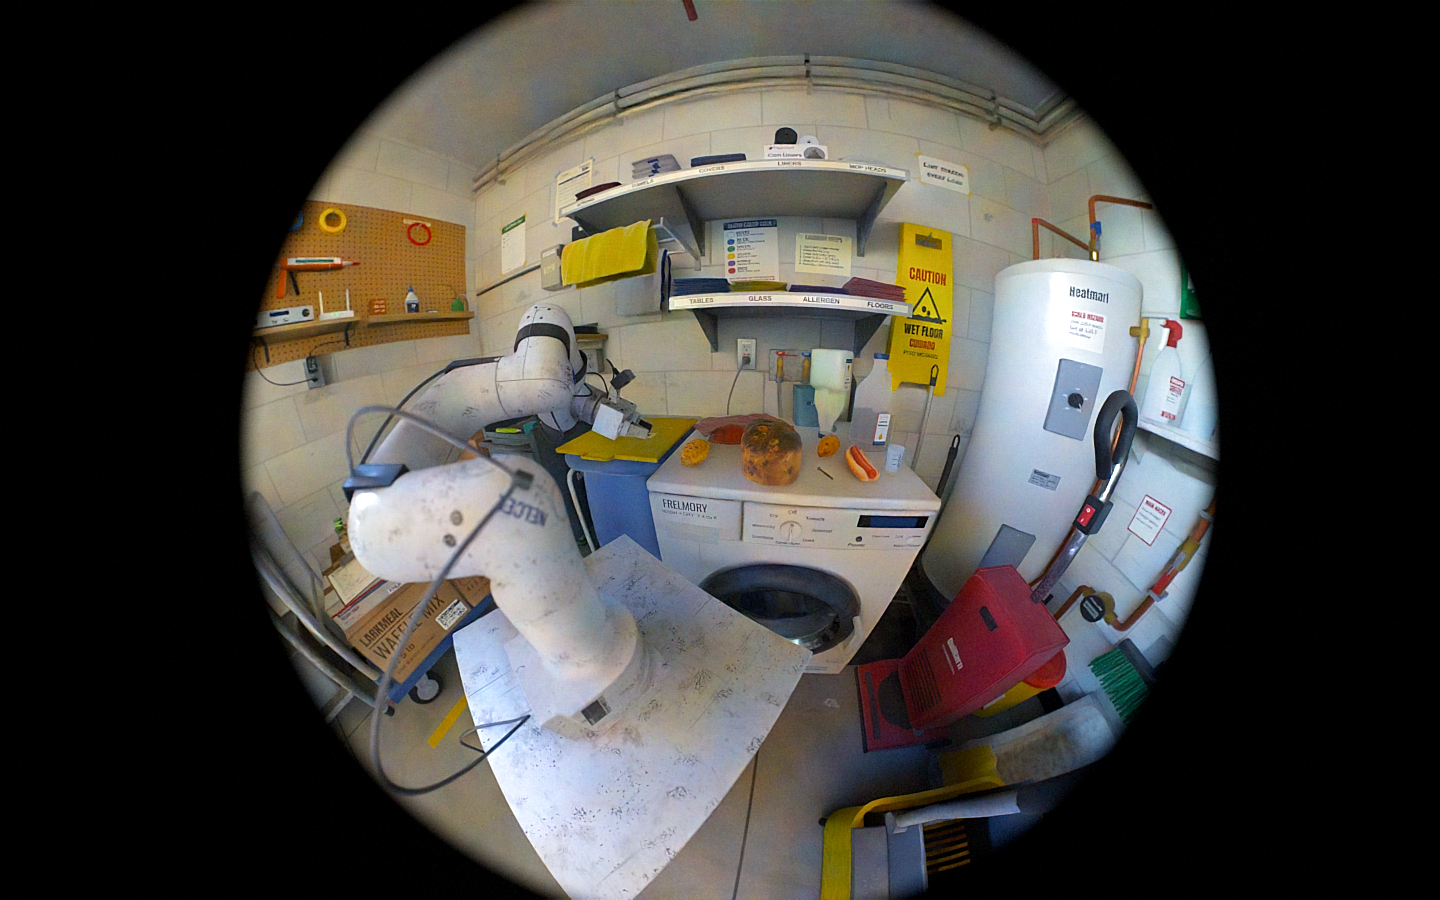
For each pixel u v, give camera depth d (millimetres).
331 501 360
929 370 748
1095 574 330
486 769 260
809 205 601
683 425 903
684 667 236
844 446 651
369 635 241
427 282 679
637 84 450
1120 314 185
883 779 336
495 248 871
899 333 725
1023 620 263
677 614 306
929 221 581
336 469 392
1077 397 308
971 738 348
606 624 190
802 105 479
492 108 348
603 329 963
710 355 933
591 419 484
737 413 1000
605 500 793
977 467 641
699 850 206
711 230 751
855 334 801
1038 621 246
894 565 463
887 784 318
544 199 751
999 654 265
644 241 518
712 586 532
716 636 277
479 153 557
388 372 606
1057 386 355
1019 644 232
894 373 783
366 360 491
